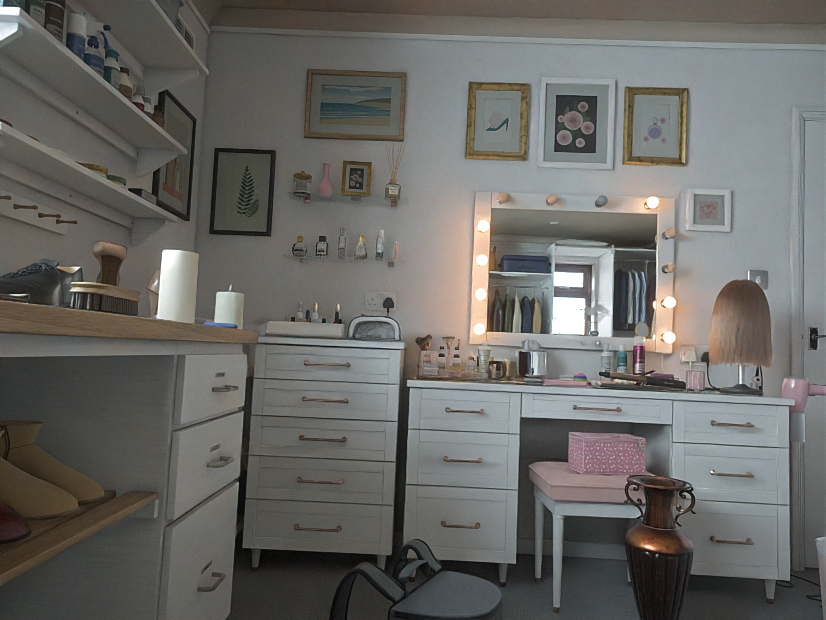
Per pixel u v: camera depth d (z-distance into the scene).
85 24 1.687
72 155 1.870
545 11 2.778
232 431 1.691
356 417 2.346
